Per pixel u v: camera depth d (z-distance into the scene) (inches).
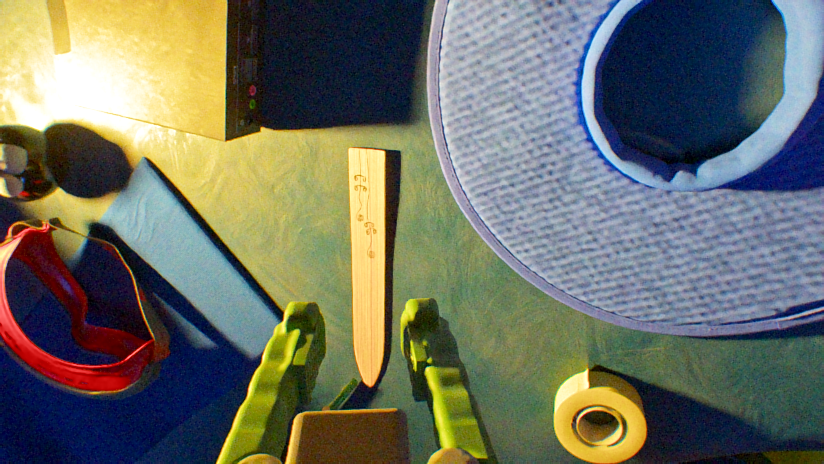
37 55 15.08
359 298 14.04
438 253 12.92
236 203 14.45
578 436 12.62
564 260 11.65
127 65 12.08
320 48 12.19
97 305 17.68
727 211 10.24
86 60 12.43
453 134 11.53
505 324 12.96
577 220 11.28
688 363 11.76
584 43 10.11
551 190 11.23
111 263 16.76
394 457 4.93
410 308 9.30
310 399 8.57
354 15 11.67
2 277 15.07
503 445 14.22
